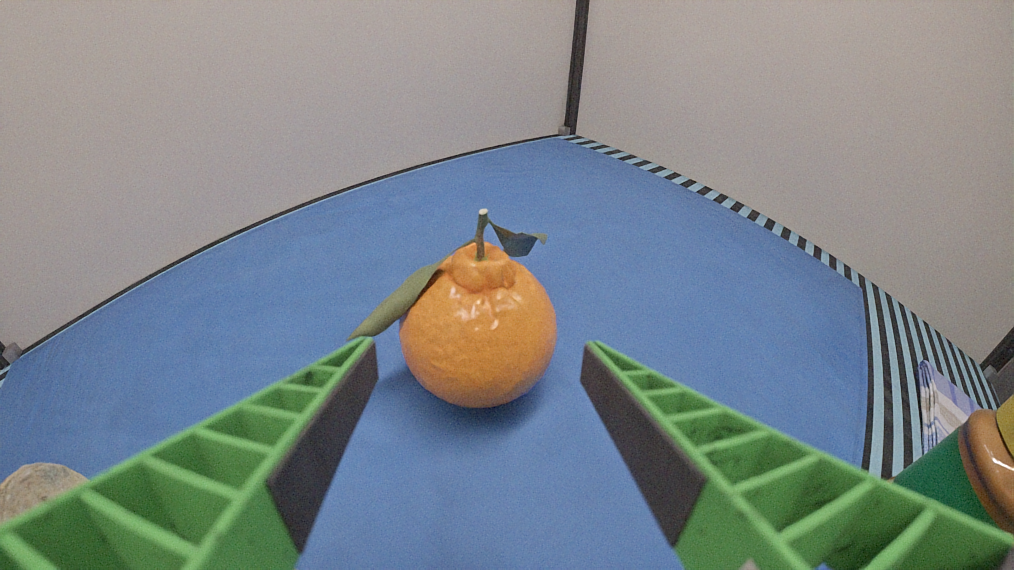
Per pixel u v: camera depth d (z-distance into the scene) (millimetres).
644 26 504
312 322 261
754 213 501
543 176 517
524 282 190
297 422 54
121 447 130
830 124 348
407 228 380
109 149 191
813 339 270
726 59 432
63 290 187
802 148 403
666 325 283
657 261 358
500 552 145
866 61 255
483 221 173
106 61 144
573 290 313
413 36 408
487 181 490
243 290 283
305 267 317
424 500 165
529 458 190
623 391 80
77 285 203
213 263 314
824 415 200
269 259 325
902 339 267
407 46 412
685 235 409
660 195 501
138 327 222
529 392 228
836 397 212
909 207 284
